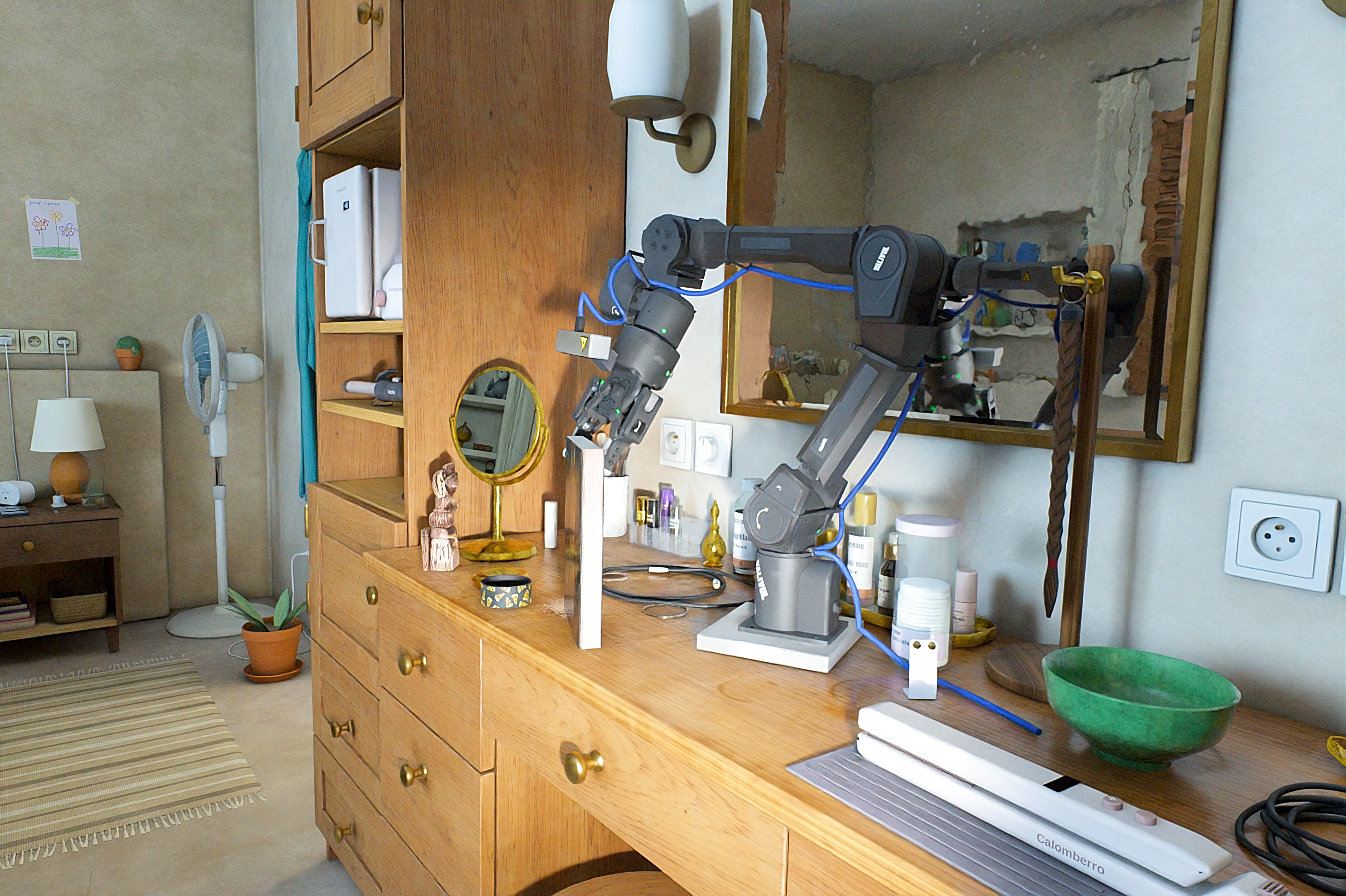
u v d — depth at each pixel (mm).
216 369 3112
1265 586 810
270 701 2669
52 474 3034
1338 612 767
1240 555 816
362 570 1525
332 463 1768
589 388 1073
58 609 2947
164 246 3408
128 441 3302
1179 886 499
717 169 1379
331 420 1758
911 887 549
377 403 1689
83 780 2156
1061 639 868
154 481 3367
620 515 1496
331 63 1519
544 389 1516
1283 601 800
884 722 667
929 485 1096
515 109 1429
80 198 3233
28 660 2956
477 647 1081
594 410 1041
